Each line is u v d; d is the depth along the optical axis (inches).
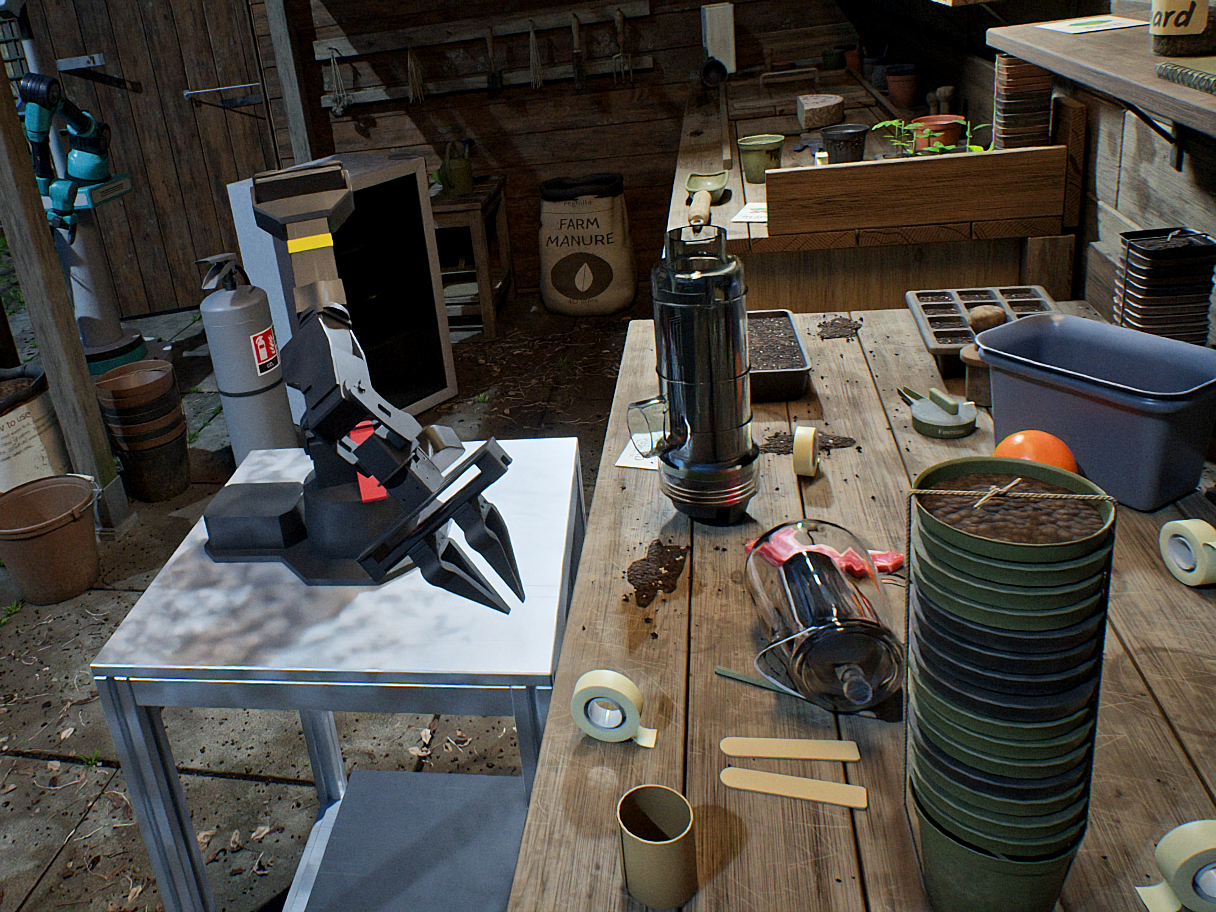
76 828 73.49
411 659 37.87
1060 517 20.39
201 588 44.74
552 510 46.55
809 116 96.19
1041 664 20.15
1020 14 72.30
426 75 166.49
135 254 192.07
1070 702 20.29
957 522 20.77
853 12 145.80
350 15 166.44
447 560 32.66
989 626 20.34
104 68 180.76
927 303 56.22
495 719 77.34
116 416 116.39
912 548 22.33
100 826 73.03
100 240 190.74
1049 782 21.09
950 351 50.36
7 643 97.20
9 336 145.05
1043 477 21.80
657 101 157.84
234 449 118.35
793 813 27.87
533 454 52.11
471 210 150.37
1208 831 23.12
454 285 164.60
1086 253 61.44
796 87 118.00
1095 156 59.19
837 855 26.42
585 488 108.73
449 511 31.04
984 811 21.90
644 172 162.33
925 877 24.67
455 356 151.37
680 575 39.04
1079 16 60.62
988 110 77.07
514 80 160.97
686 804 26.03
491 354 150.47
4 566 111.94
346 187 40.09
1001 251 64.17
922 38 100.45
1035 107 60.37
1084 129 59.11
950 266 65.35
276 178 39.69
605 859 27.37
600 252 154.19
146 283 194.05
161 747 42.76
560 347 148.91
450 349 134.16
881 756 29.23
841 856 26.37
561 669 34.93
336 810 63.23
